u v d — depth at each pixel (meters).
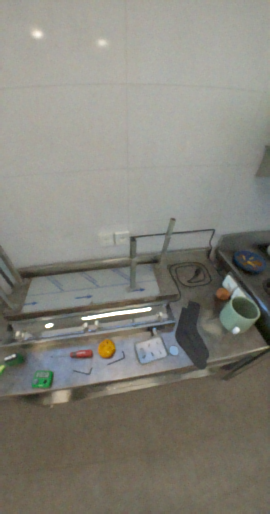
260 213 1.101
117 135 0.697
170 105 0.652
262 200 1.032
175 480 0.971
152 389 1.355
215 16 0.489
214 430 1.152
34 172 0.739
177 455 1.062
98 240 1.048
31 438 1.120
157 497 0.916
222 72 0.598
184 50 0.544
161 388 1.360
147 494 0.927
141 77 0.582
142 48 0.528
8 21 0.433
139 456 1.062
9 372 0.727
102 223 0.972
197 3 0.464
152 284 1.038
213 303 0.990
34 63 0.512
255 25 0.509
